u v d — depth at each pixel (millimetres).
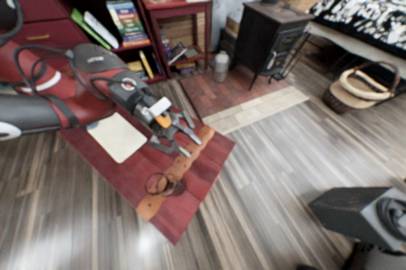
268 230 707
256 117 1128
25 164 858
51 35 740
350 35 1187
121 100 225
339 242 688
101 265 614
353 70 1079
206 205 762
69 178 819
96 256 630
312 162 930
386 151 998
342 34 1244
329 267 635
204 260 634
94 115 286
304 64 1648
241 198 788
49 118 223
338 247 677
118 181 348
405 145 1033
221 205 765
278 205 774
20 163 860
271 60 1032
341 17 1203
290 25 830
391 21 980
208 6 985
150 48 1329
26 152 903
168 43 1277
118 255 634
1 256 619
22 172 830
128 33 903
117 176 355
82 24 765
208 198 783
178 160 381
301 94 1313
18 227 680
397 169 921
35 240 654
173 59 1231
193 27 1351
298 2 1232
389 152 994
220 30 1473
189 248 656
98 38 848
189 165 376
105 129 431
